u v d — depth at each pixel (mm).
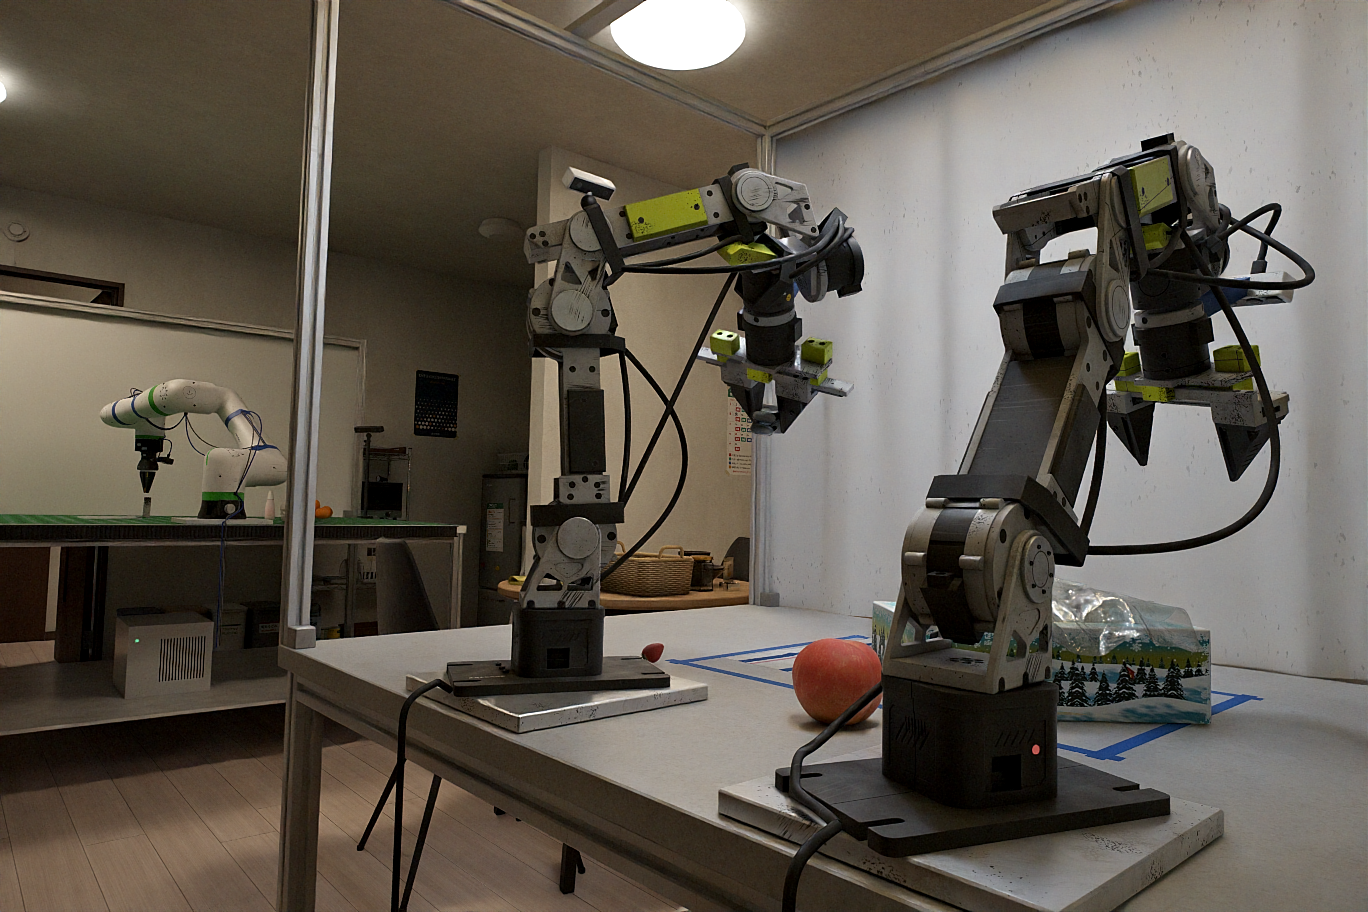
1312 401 1115
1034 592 534
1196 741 768
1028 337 654
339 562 5101
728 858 534
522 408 5923
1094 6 1330
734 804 549
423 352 5477
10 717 2817
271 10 2604
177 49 2845
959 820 484
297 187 4088
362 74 2985
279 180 4003
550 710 764
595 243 890
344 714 1017
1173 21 1273
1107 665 831
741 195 928
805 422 1757
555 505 870
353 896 2115
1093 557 1313
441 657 1096
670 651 1179
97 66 2970
